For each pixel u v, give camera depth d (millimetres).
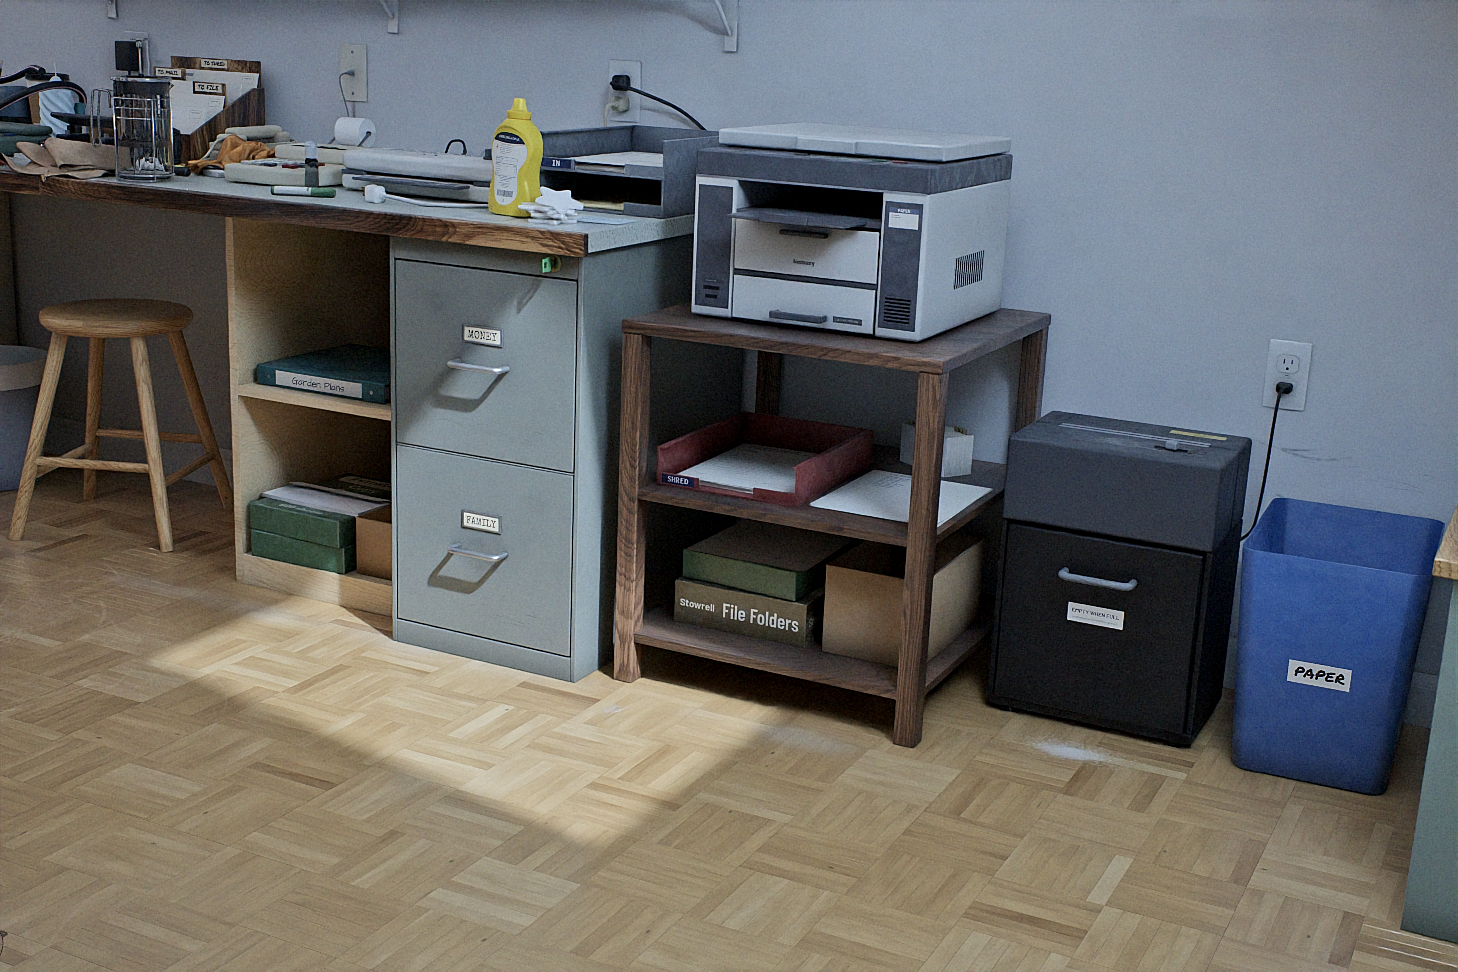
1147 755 2771
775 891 2289
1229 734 2869
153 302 3718
